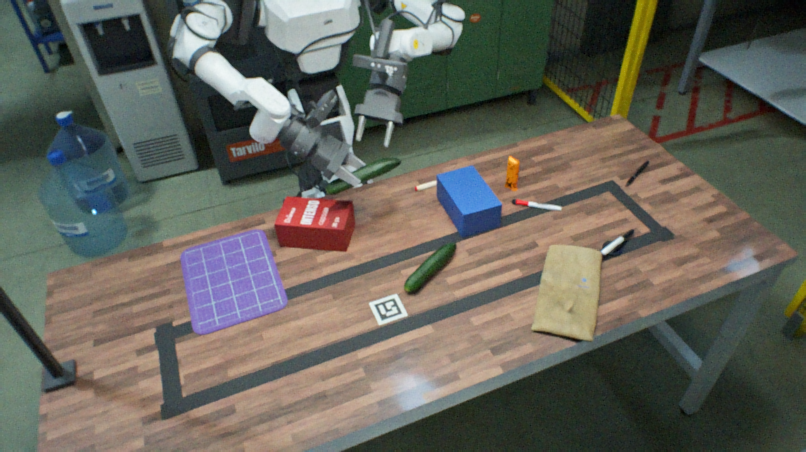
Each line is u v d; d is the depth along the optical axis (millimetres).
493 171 1722
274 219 1594
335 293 1393
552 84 3369
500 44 3059
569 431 1949
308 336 1302
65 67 3984
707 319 2271
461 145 3173
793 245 2550
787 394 2024
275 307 1362
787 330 2184
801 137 3141
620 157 1755
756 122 3257
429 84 3059
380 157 3114
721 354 1724
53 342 1309
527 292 1378
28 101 3660
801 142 3107
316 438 1124
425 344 1278
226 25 1496
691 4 4014
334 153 1395
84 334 1324
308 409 1170
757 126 3228
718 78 3624
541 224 1549
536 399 2040
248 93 1329
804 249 2531
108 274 1459
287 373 1233
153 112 2775
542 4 2995
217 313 1354
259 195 2914
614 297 1359
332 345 1283
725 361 1760
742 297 1585
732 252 1454
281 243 1504
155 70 2654
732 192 2823
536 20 3044
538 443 1922
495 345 1271
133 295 1406
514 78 3231
